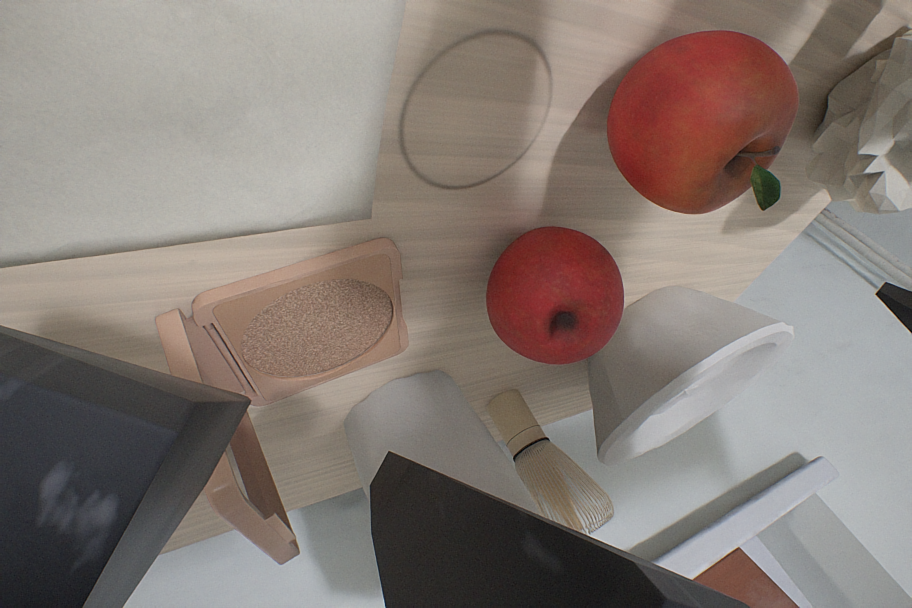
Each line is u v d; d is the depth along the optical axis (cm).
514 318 20.0
